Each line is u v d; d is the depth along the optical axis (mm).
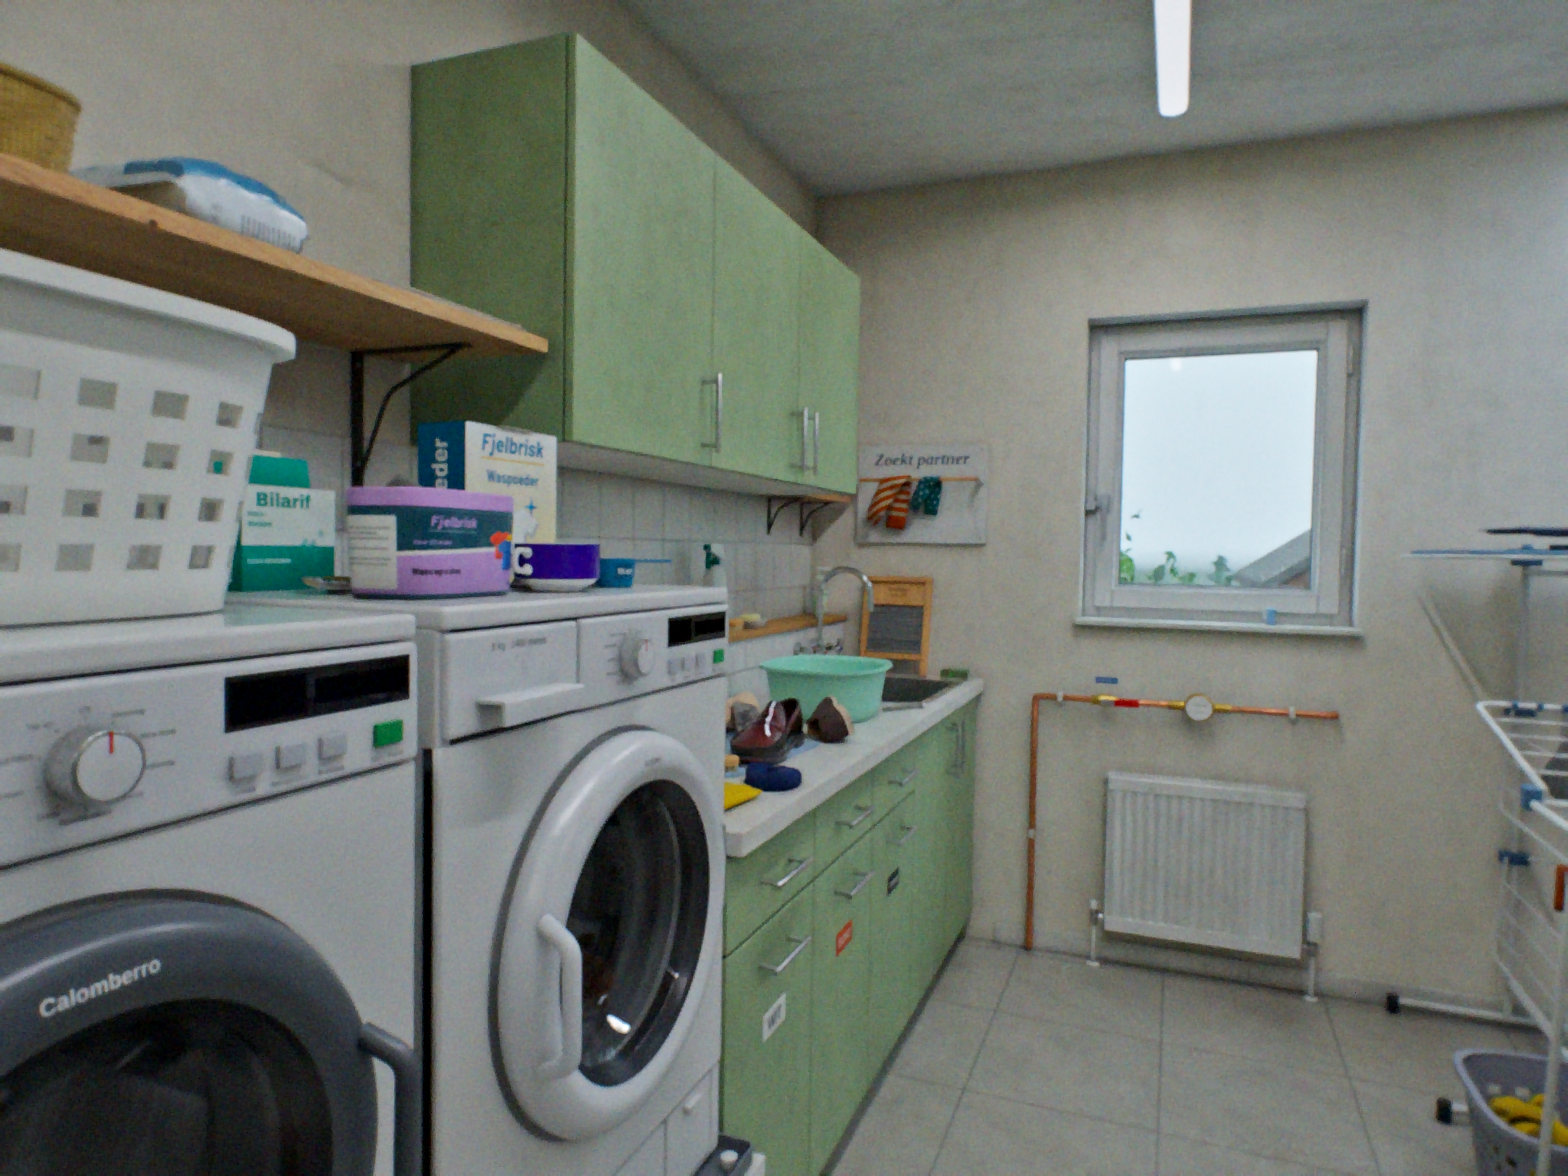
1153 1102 2384
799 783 1773
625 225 1708
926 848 2719
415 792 892
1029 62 2534
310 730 742
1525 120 2749
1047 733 3279
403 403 1686
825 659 2731
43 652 568
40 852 568
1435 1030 2772
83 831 589
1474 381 2810
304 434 1493
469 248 1643
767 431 2319
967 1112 2328
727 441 2116
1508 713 2745
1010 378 3293
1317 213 2945
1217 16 2304
